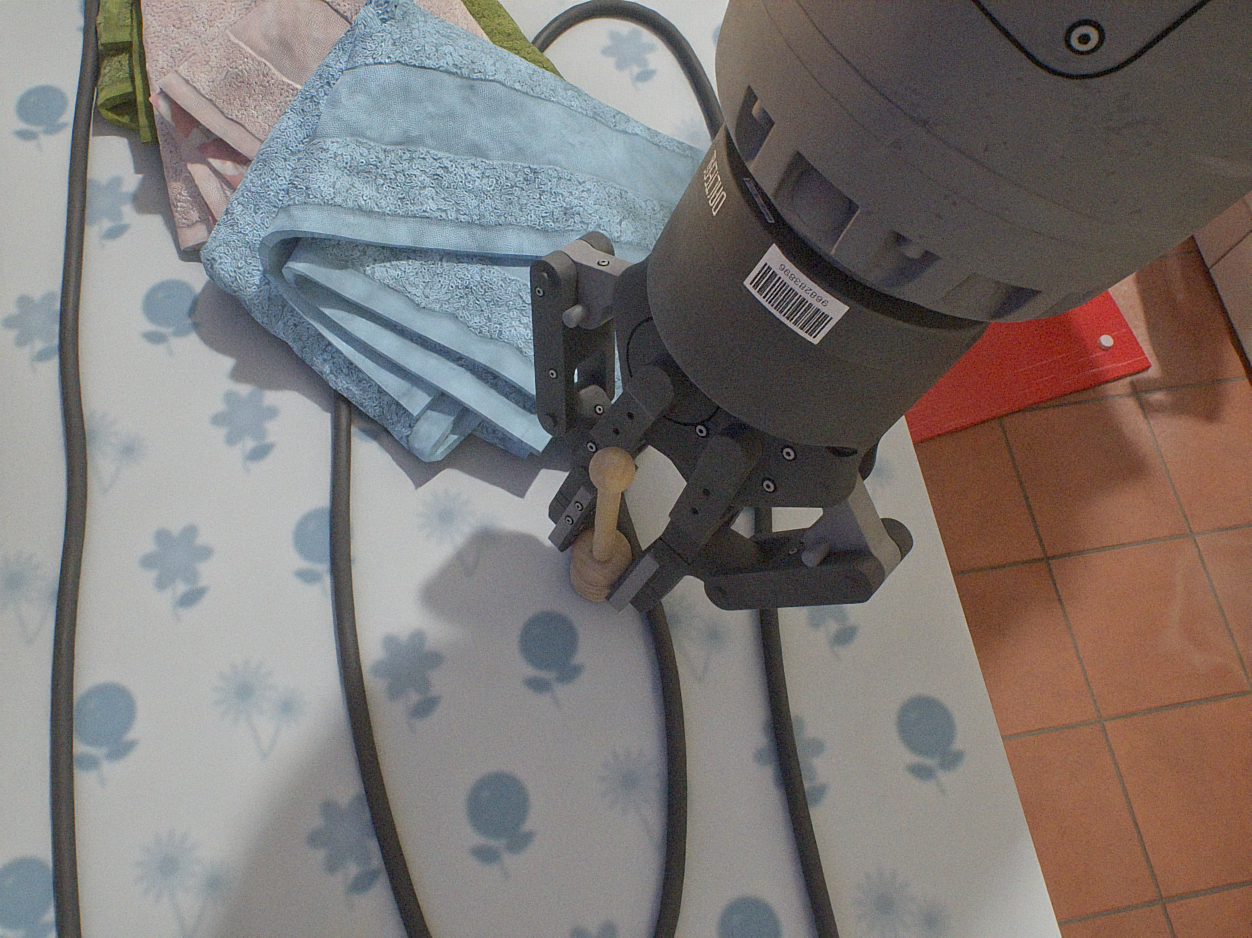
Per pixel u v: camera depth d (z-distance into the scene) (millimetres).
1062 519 1346
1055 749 1236
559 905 334
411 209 377
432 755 349
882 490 395
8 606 358
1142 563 1331
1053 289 188
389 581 370
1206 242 1480
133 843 333
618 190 397
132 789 339
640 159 411
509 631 366
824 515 281
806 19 172
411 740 350
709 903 338
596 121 405
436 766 348
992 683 1261
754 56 187
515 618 368
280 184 384
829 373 224
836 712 363
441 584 371
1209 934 1170
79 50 447
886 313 211
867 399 231
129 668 353
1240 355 1455
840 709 363
